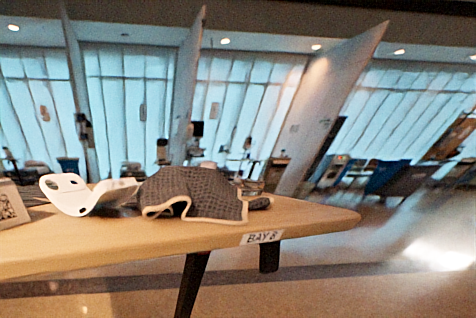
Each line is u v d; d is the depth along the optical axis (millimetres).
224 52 4006
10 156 3309
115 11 3112
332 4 3287
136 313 1348
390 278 1742
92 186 469
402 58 4319
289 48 3931
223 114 4737
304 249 2269
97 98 4293
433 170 4052
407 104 5003
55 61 4056
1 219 197
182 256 2102
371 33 3203
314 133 4253
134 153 5120
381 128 5332
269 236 218
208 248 202
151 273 1801
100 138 4811
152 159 5266
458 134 5594
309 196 5154
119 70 4028
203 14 2759
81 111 3491
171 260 2022
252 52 4049
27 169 4160
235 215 238
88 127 3759
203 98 4486
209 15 3242
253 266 1920
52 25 3257
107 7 3077
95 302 1446
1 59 3959
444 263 1988
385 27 3038
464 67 4598
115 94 4279
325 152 5131
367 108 4970
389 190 4320
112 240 177
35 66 4075
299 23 3409
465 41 3802
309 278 1737
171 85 4273
